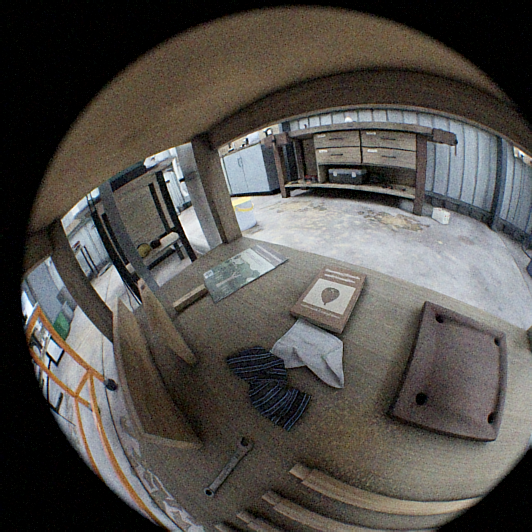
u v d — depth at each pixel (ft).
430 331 0.959
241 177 8.279
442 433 0.488
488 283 2.042
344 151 4.504
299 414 0.801
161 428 0.462
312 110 0.882
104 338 2.189
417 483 0.316
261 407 0.826
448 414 0.530
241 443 0.677
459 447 0.375
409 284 1.454
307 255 2.020
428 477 0.317
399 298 1.354
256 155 6.779
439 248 3.034
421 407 0.627
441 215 3.887
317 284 1.537
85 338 2.164
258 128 1.224
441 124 2.936
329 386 0.932
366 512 0.255
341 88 0.644
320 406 0.844
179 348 0.963
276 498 0.372
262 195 8.595
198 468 0.501
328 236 3.835
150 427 0.393
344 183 5.612
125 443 0.698
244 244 2.496
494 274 2.156
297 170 8.227
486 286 2.009
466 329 0.877
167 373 1.041
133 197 2.921
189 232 6.070
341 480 0.461
